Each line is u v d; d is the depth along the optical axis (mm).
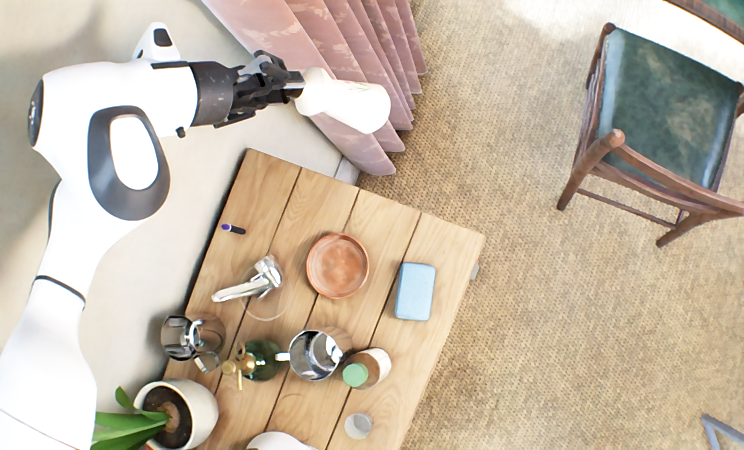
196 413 967
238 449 1070
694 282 1626
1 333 655
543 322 1720
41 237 696
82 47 644
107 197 481
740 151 1626
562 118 1775
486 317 1760
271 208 1110
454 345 1770
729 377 1555
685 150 1246
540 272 1740
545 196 1761
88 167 477
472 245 1021
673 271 1646
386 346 1033
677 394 1596
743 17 990
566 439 1660
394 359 1028
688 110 1256
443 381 1765
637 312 1659
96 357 908
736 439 1173
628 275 1678
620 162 1292
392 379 1024
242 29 859
